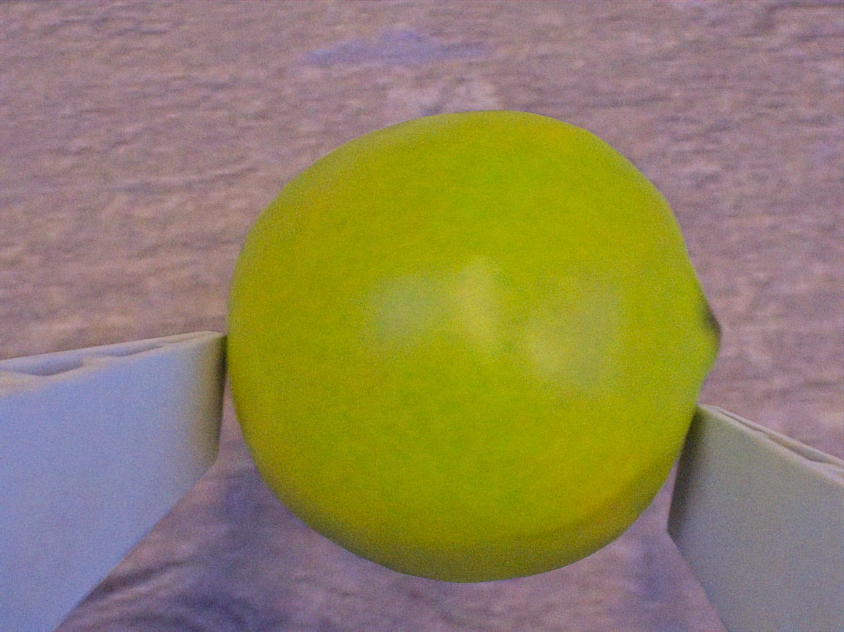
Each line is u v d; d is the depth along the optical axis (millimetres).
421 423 68
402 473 71
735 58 152
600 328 69
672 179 144
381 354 69
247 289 86
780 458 70
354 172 80
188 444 88
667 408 78
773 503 70
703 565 84
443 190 73
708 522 85
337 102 148
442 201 72
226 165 145
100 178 144
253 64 151
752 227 142
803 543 63
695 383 82
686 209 142
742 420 87
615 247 73
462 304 67
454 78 150
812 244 141
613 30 153
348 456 73
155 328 136
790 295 138
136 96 149
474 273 68
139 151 145
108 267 139
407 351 68
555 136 80
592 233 72
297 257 79
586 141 82
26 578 55
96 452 64
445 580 86
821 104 149
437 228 70
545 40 153
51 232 141
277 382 78
